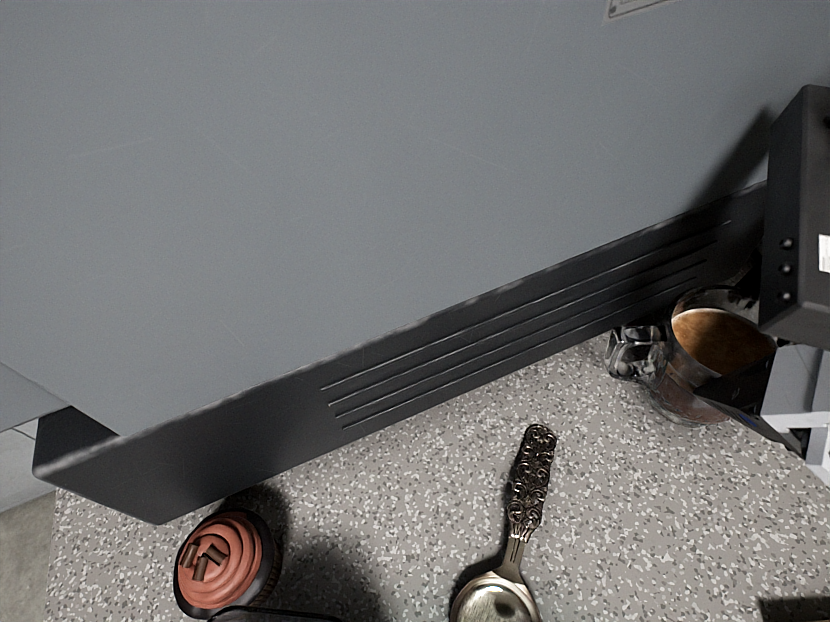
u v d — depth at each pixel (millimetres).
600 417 350
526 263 256
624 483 319
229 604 271
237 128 143
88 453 233
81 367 188
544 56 165
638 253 295
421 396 322
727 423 335
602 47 172
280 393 256
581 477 325
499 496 324
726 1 178
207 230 164
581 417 352
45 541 1193
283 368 241
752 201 303
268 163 155
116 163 137
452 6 141
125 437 235
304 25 129
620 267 296
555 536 304
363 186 176
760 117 240
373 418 318
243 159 151
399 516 324
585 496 317
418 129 167
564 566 292
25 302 158
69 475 237
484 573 285
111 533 342
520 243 240
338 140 158
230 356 218
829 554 279
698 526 297
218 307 193
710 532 294
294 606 298
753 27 193
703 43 189
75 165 133
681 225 290
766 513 296
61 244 148
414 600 291
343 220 185
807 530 288
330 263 199
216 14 120
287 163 157
